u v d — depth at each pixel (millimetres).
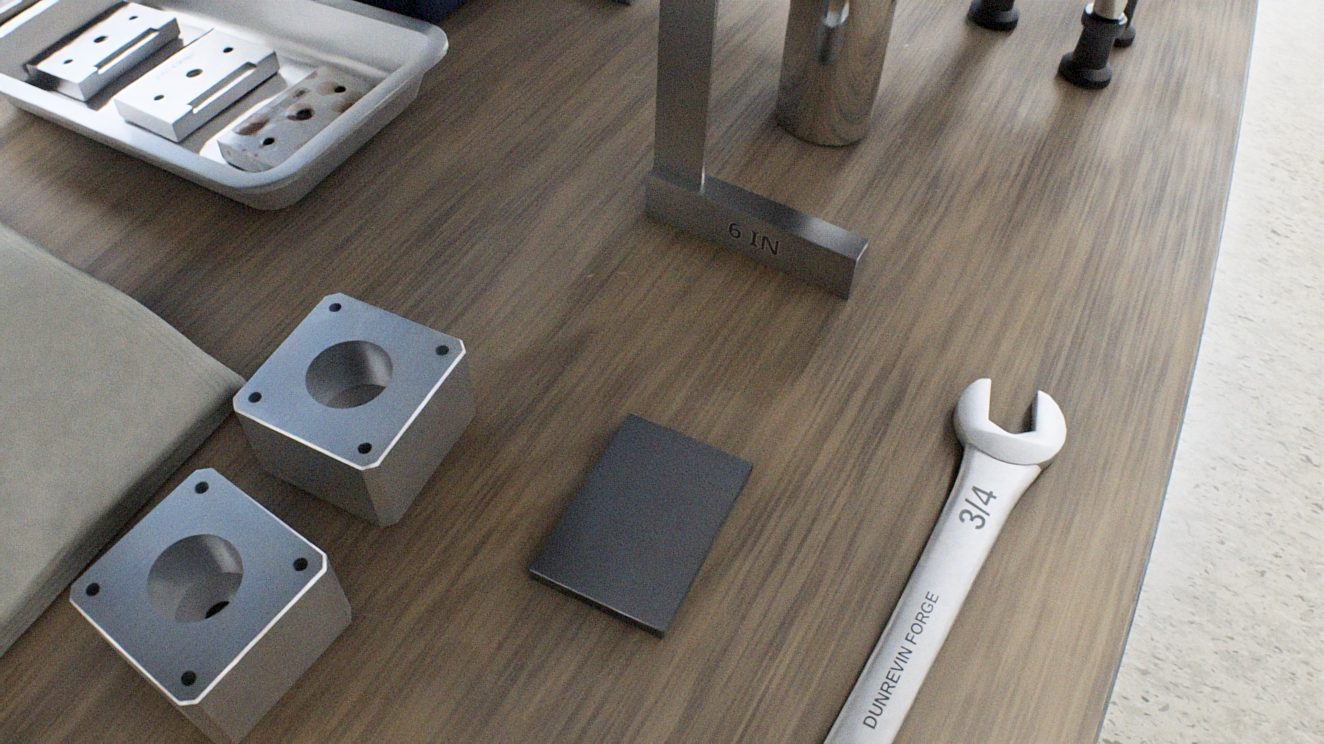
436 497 365
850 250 419
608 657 327
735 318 426
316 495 362
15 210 462
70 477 348
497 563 348
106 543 346
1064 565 353
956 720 315
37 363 379
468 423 385
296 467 352
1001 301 437
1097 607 342
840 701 319
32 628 322
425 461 361
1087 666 327
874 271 446
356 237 452
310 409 341
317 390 364
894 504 368
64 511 340
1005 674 326
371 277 435
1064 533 362
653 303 430
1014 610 341
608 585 337
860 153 501
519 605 338
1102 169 502
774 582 347
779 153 498
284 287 431
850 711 309
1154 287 447
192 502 315
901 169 494
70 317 394
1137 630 703
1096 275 451
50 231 452
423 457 358
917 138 511
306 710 311
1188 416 833
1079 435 391
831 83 474
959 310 433
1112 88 553
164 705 309
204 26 562
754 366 409
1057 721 315
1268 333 901
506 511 362
